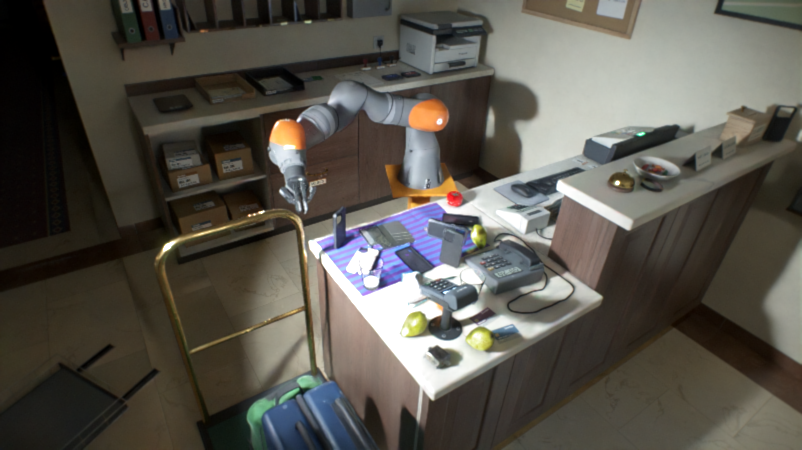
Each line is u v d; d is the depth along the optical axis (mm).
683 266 2066
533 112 3232
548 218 1893
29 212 3181
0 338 2268
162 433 1904
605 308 1759
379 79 3032
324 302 1894
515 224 1894
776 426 2037
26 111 4677
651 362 2321
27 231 3000
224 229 1405
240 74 2883
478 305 1524
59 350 2227
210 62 2785
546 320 1479
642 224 1571
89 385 2047
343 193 3159
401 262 1692
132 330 2355
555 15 2856
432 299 1365
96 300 2519
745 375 2271
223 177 2691
